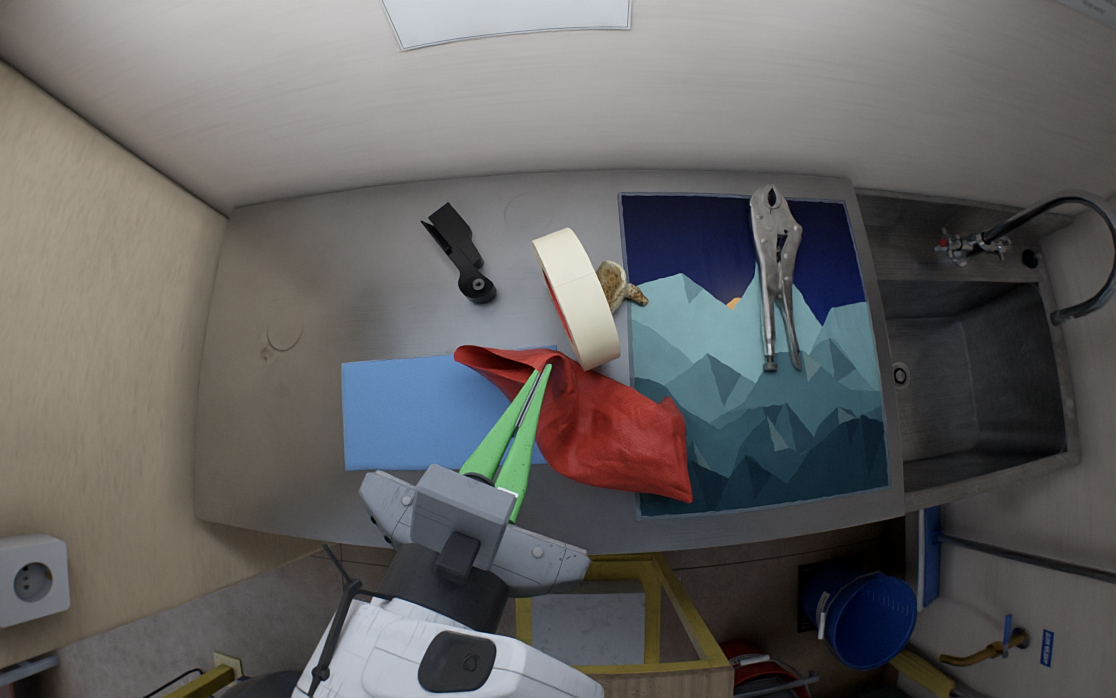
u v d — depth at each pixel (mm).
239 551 524
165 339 435
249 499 431
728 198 512
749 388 457
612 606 928
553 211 511
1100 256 502
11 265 224
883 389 453
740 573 1161
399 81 359
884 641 902
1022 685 536
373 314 484
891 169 498
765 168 522
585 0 287
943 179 505
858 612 1065
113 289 352
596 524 426
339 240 509
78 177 291
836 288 483
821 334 470
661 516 426
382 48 316
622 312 480
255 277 500
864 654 897
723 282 486
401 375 464
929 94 350
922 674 801
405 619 144
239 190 495
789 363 462
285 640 1101
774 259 474
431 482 147
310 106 371
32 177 236
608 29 317
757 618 1122
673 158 508
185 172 430
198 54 270
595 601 932
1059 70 265
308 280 497
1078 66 251
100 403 328
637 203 511
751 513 425
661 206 510
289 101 358
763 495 429
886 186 542
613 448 391
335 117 394
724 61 348
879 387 453
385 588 169
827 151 475
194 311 490
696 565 1172
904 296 705
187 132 362
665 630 1124
